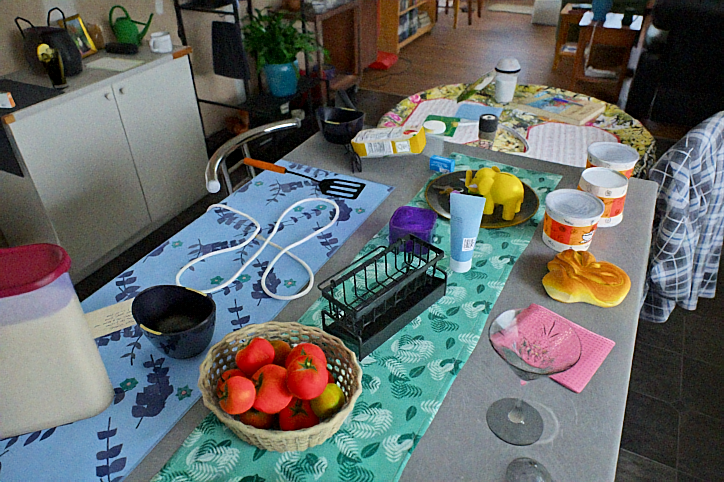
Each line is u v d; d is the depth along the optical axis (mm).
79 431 786
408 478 718
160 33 2588
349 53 4474
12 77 2310
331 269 1087
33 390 747
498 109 2138
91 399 792
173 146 2736
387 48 5307
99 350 916
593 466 727
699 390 1930
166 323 947
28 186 2158
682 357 2057
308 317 973
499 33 5870
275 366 748
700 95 3513
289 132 3582
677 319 2225
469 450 750
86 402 790
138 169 2574
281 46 2986
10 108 2001
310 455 747
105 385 812
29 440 775
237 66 2964
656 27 3386
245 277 1070
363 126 1667
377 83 4637
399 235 1180
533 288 1028
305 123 3961
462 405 812
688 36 3309
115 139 2413
